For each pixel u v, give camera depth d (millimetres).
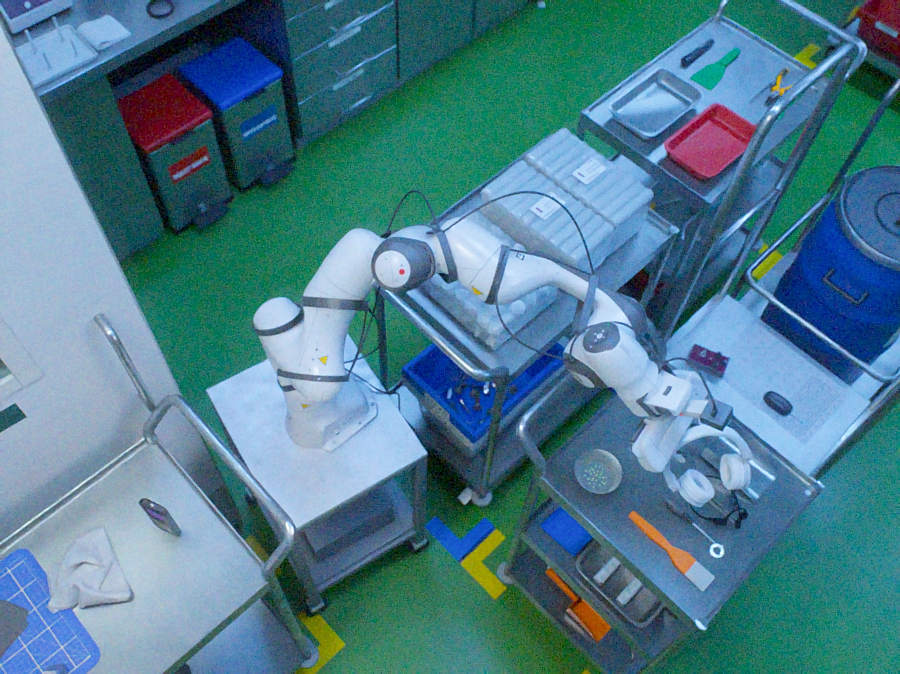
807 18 2517
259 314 1770
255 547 2614
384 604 2537
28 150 1255
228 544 1742
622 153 2382
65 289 1494
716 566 1750
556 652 2480
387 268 1537
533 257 1572
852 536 2694
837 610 2570
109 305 1595
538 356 2015
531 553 2461
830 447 2367
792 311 2556
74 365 1647
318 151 3488
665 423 1552
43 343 1551
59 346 1583
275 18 2930
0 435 1647
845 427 2402
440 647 2477
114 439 1904
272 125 3222
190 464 2203
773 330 2567
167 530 1742
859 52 2449
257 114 3125
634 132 2385
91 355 1659
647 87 2488
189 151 3000
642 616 2033
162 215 3212
